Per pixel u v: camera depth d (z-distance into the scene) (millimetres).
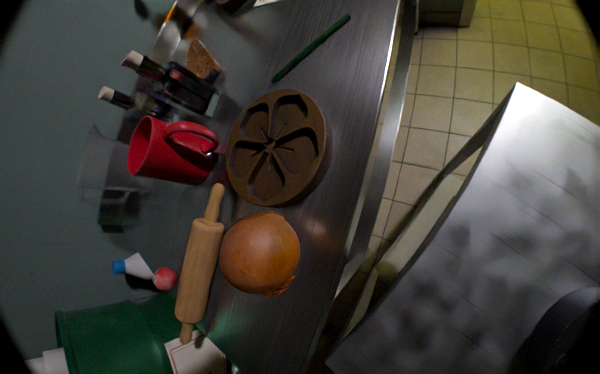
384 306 253
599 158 139
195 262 213
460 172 805
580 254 140
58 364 159
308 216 196
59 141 324
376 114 181
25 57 224
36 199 296
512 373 148
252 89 274
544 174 181
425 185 874
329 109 207
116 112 421
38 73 254
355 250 776
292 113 209
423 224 729
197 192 292
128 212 431
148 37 431
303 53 231
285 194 186
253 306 208
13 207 254
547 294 153
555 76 604
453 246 227
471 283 206
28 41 219
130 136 441
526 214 187
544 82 635
